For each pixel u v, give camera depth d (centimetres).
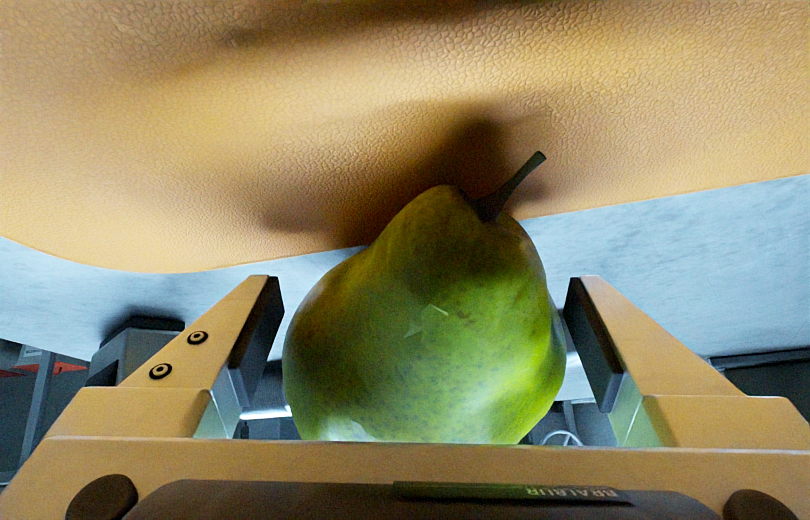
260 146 7.8
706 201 12.0
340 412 8.9
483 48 6.3
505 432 9.3
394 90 6.8
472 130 7.9
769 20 6.2
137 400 7.3
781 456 5.0
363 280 8.6
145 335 16.4
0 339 222.3
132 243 10.6
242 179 8.6
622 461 5.0
